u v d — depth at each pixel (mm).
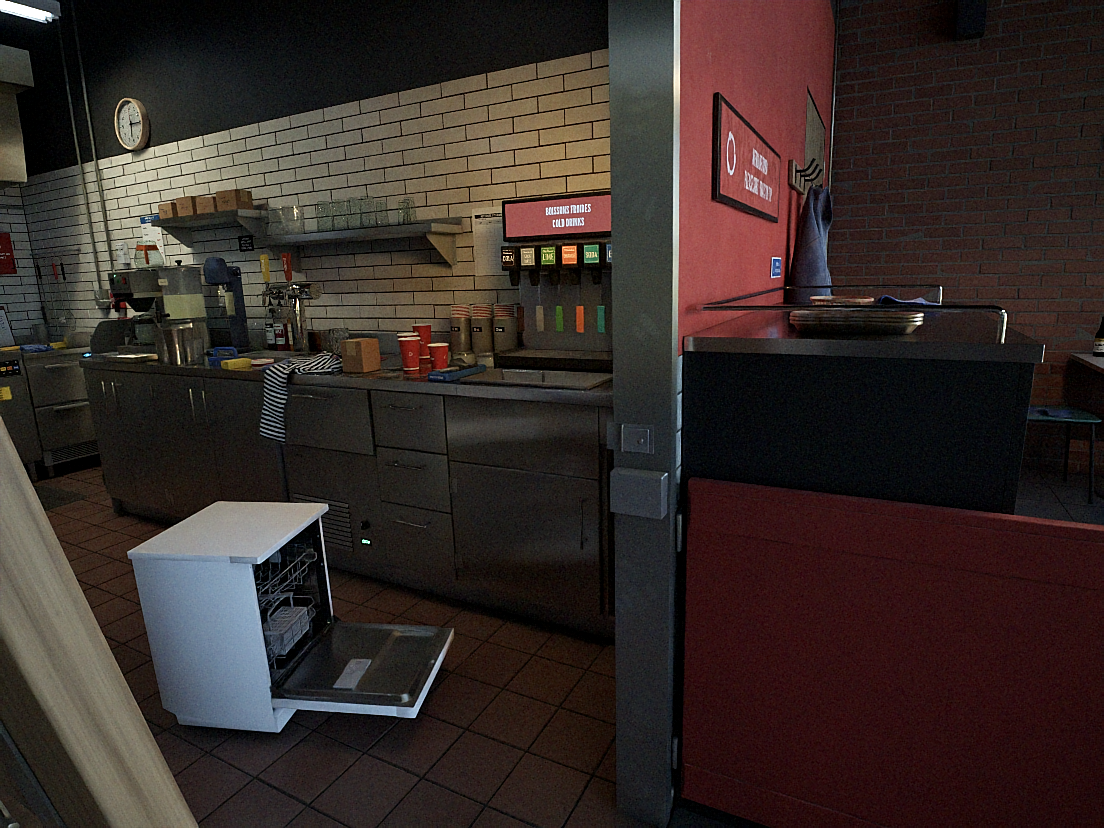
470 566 2350
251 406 2742
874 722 1184
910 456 1102
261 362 2767
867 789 1217
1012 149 3548
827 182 3876
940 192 3754
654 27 1077
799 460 1192
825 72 3358
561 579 2169
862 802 1228
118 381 3211
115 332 3963
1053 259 3566
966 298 3810
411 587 2616
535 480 2132
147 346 3439
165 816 303
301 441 2636
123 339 4010
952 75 3602
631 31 1096
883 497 1137
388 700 1713
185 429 3013
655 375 1211
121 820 283
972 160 3648
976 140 3616
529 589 2243
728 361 1215
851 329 1203
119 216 4056
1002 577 1032
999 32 3459
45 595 251
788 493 1170
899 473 1116
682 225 1190
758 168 1752
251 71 3254
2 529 236
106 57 3788
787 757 1283
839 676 1197
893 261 3951
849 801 1240
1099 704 1003
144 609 1719
